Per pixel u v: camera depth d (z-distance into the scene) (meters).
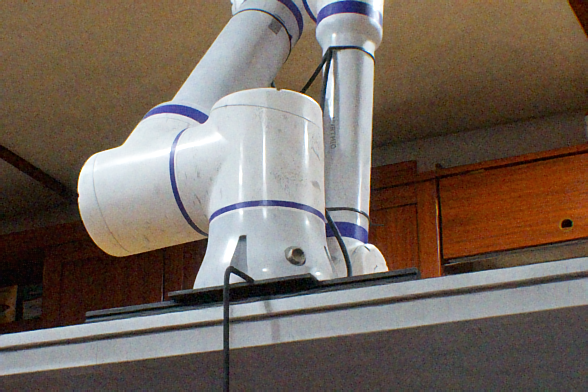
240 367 2.075
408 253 3.744
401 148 4.174
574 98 3.892
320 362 2.049
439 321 1.746
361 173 2.295
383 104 3.939
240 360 2.040
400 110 3.973
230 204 1.932
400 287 1.771
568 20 3.486
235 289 1.869
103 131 4.111
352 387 2.181
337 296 1.802
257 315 1.841
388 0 3.408
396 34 3.565
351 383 2.159
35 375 1.978
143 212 2.040
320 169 1.982
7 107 3.963
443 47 3.626
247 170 1.936
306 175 1.949
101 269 4.159
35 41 3.605
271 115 1.960
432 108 3.960
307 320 1.819
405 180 3.796
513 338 1.937
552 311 1.700
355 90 2.358
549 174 3.631
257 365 2.064
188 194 1.997
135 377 2.130
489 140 4.057
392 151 4.184
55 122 4.054
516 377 2.129
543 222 3.597
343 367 2.074
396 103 3.932
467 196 3.714
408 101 3.920
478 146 4.066
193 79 2.273
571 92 3.858
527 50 3.636
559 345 1.970
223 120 1.987
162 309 1.917
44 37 3.585
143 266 4.098
